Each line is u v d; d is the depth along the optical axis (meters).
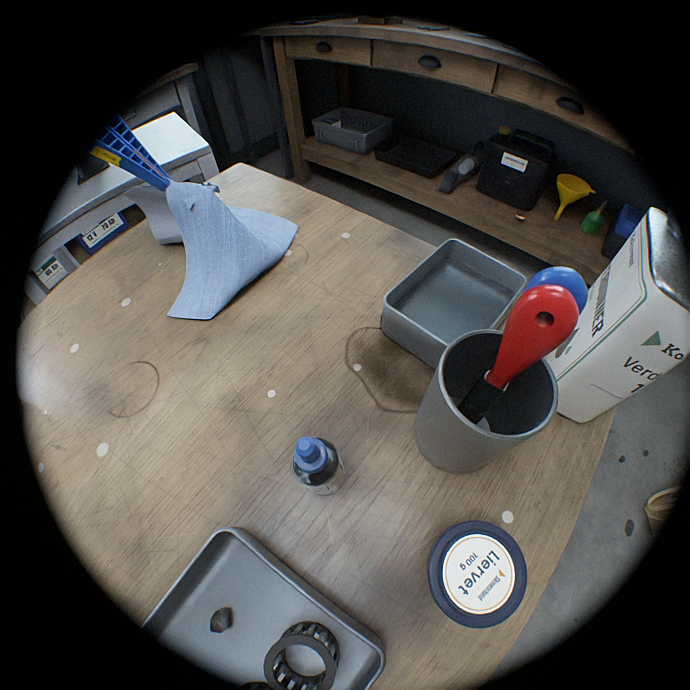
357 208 1.756
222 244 0.340
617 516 0.907
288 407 0.288
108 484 0.250
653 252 0.156
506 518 0.236
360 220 0.429
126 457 0.263
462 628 0.197
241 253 0.344
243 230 0.351
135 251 0.413
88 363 0.317
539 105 0.870
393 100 1.712
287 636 0.168
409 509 0.242
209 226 0.338
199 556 0.200
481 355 0.219
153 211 0.382
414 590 0.212
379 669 0.164
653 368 0.181
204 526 0.235
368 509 0.242
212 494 0.249
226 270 0.341
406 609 0.206
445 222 1.680
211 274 0.345
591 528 0.896
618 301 0.183
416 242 0.404
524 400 0.210
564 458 0.258
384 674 0.183
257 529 0.235
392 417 0.281
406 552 0.226
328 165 1.696
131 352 0.323
